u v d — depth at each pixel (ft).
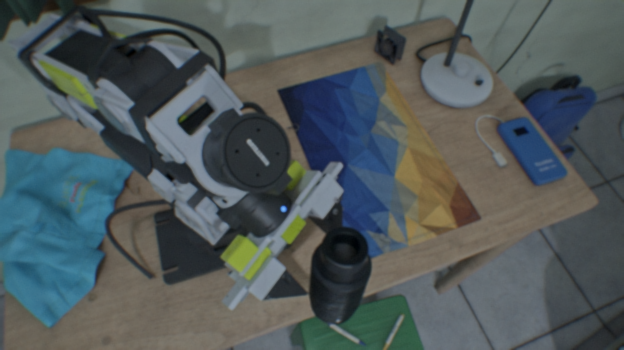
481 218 2.134
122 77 1.031
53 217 2.009
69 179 2.224
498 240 2.070
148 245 2.069
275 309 1.902
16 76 2.216
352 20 2.763
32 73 1.366
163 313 1.894
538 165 2.241
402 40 2.591
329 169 1.506
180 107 1.017
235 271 1.274
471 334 4.108
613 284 4.351
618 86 5.461
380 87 2.610
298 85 2.623
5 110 2.376
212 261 1.987
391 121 2.467
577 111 4.168
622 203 4.861
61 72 1.191
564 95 4.089
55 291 1.910
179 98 1.015
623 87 5.558
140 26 2.240
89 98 1.208
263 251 1.329
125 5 2.105
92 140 2.414
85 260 1.955
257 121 0.967
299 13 2.556
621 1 3.700
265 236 1.311
